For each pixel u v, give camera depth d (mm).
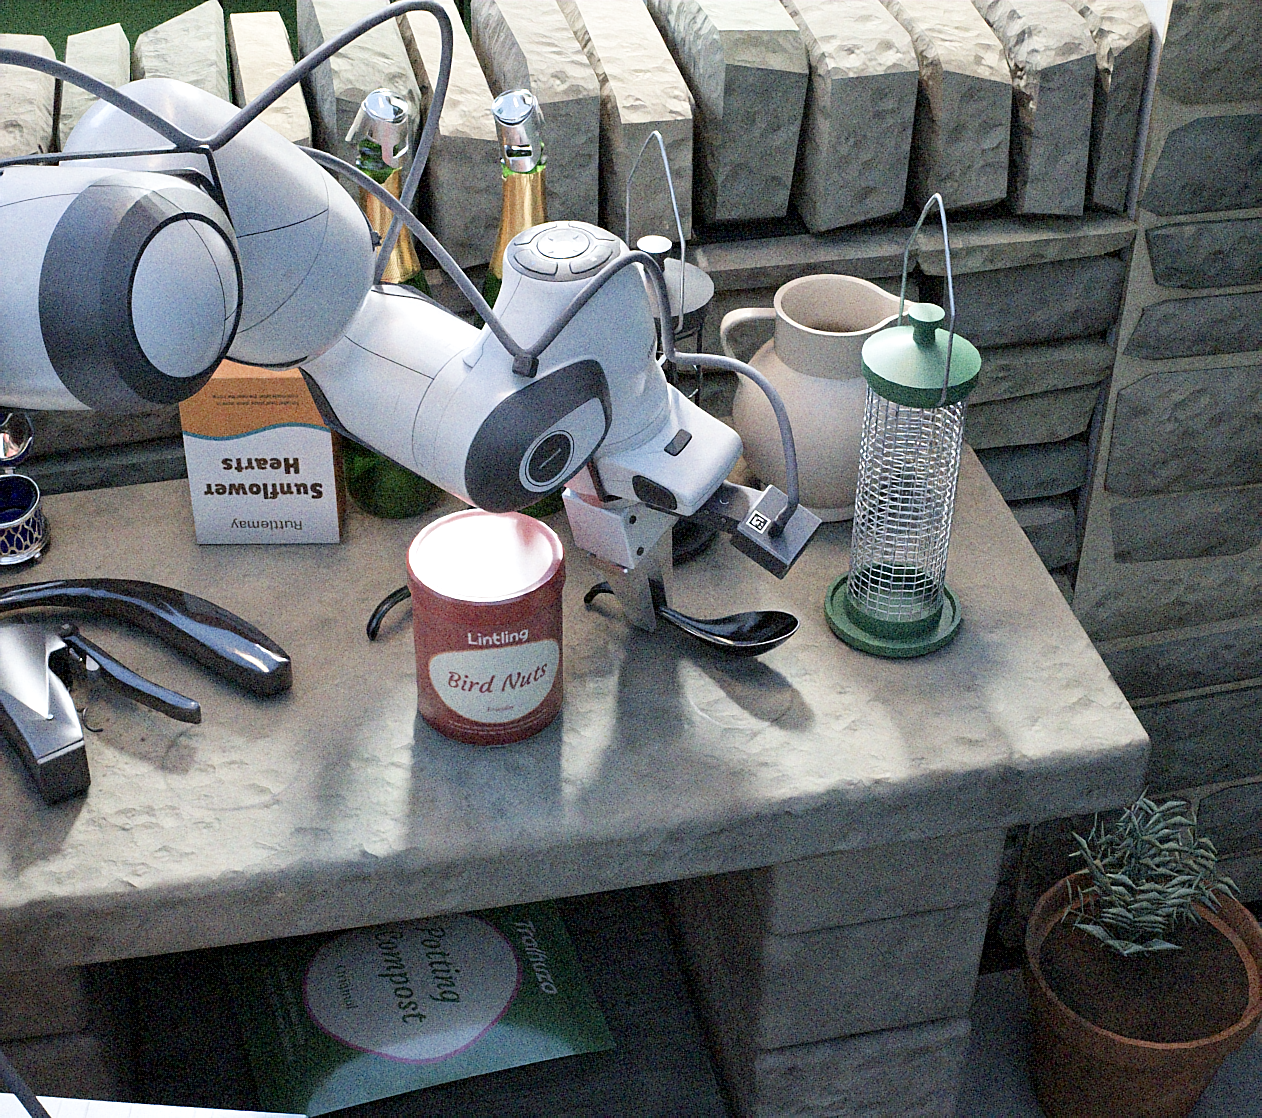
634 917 1893
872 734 1416
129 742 1394
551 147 1583
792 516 1326
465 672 1359
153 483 1633
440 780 1372
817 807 1373
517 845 1334
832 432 1530
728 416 1723
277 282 1004
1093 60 1637
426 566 1351
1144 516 1950
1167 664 2075
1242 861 2301
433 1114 1709
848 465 1543
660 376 1323
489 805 1355
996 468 1880
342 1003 1725
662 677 1459
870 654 1483
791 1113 1684
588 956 1854
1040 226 1734
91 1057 1463
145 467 1660
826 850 1400
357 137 1545
